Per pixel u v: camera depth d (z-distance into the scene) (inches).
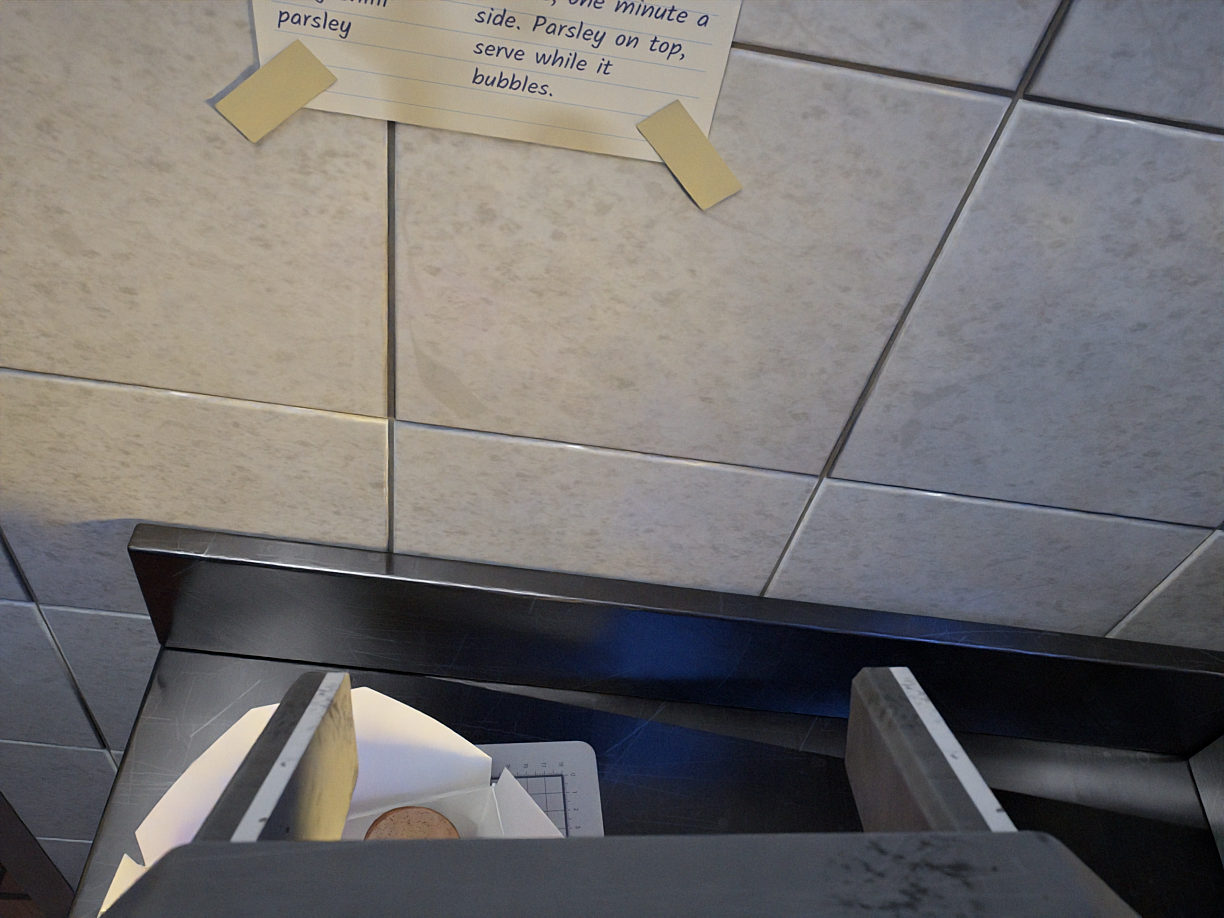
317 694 6.42
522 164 14.56
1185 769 26.39
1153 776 26.11
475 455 19.46
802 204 14.95
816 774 24.60
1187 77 13.29
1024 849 4.23
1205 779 25.82
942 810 5.22
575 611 22.09
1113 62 13.16
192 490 20.53
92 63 13.57
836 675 23.91
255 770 5.56
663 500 20.35
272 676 23.81
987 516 20.46
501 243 15.63
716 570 22.16
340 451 19.49
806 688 24.43
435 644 23.33
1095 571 21.81
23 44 13.39
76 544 22.09
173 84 13.77
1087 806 25.28
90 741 29.71
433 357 17.52
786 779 24.39
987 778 25.29
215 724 22.91
